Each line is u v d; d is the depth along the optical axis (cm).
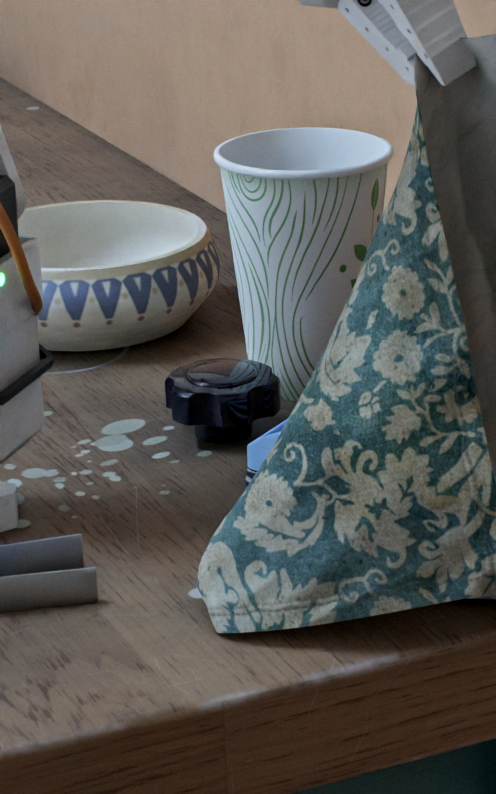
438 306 72.9
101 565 83.3
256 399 93.4
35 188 134.0
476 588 74.5
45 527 86.7
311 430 75.3
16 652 76.7
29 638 77.7
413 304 73.3
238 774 74.4
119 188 133.3
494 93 73.9
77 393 100.6
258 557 76.5
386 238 74.2
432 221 72.6
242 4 120.8
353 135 100.0
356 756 76.2
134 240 114.7
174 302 104.7
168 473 91.5
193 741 73.2
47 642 77.4
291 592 76.1
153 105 136.2
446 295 72.6
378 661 75.5
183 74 130.7
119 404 99.1
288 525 75.9
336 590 75.6
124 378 102.3
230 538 77.1
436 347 73.1
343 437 74.7
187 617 79.0
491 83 73.7
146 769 72.7
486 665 77.3
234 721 73.6
